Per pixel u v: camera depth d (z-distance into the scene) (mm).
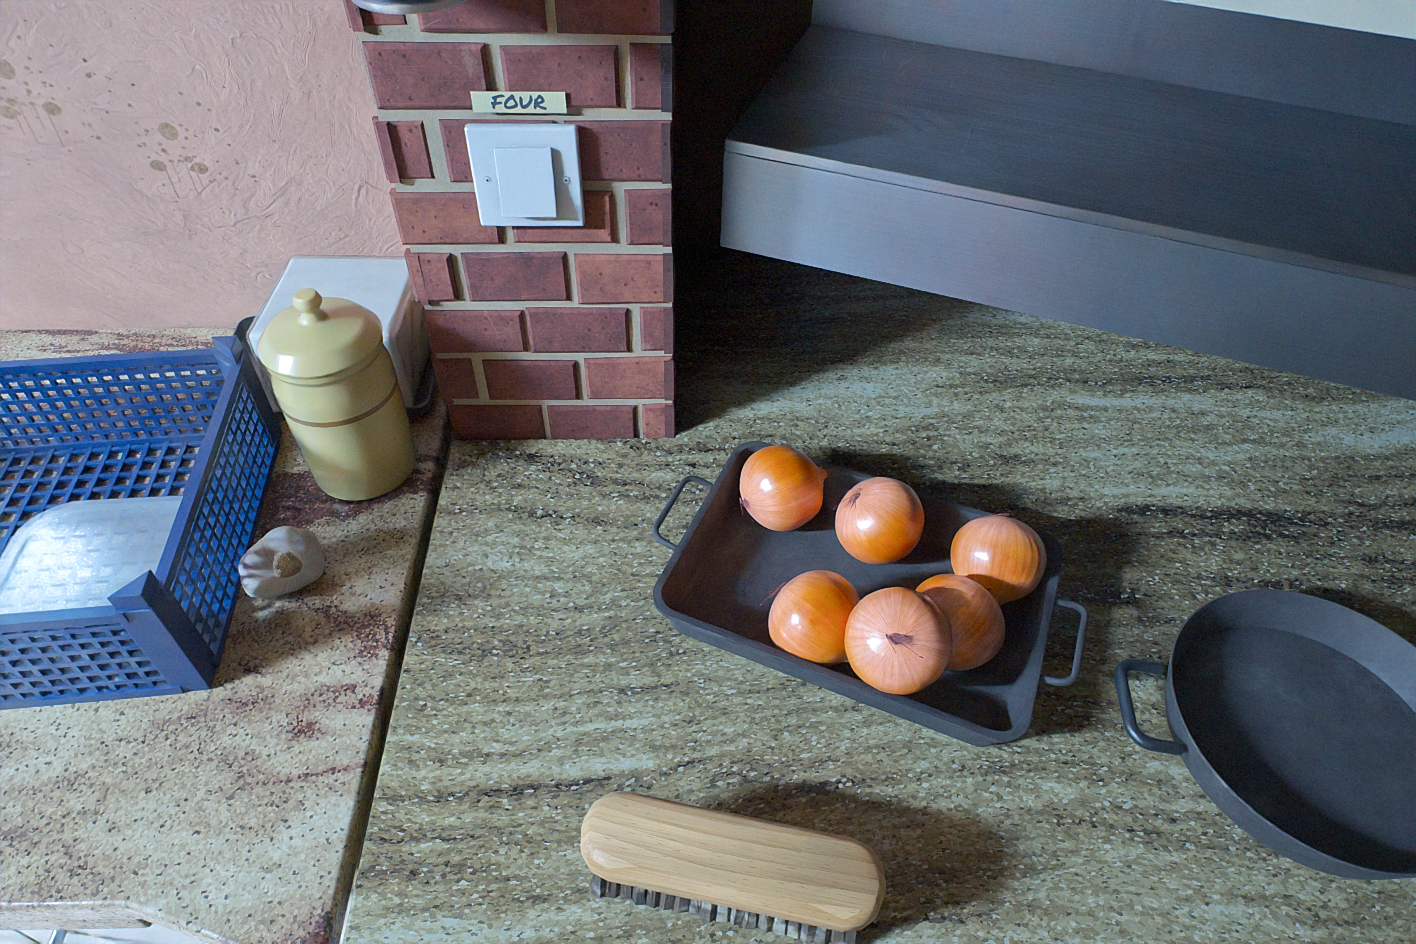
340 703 713
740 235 857
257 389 863
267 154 897
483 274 786
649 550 828
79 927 637
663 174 722
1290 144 820
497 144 688
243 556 748
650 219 753
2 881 612
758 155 794
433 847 638
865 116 833
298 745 688
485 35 643
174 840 635
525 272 787
